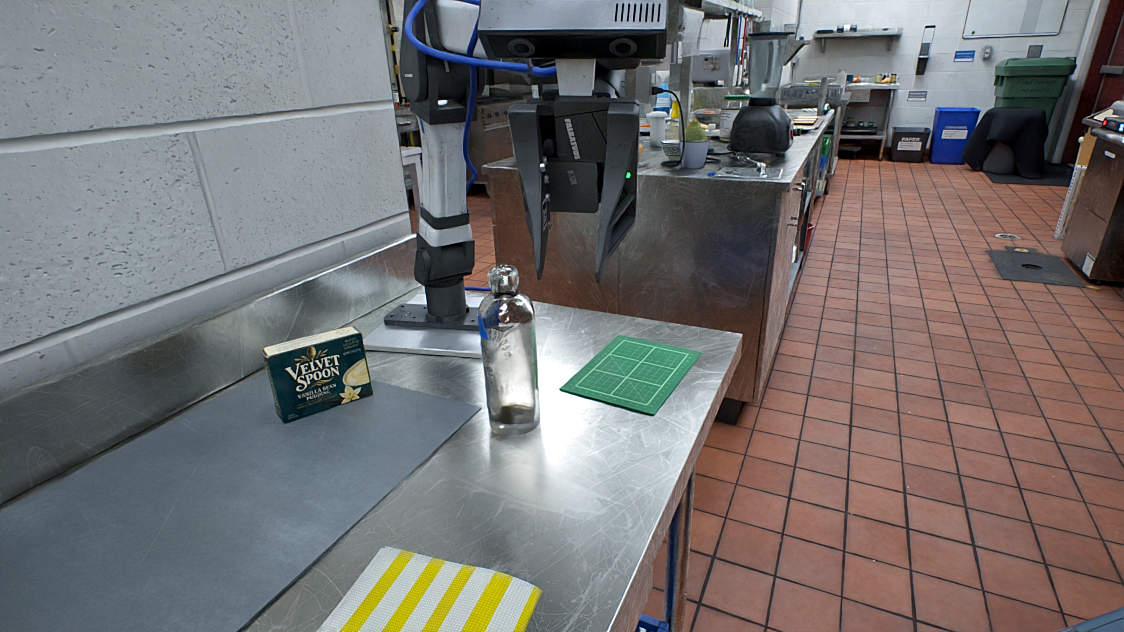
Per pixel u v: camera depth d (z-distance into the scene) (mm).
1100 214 3258
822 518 1706
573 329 925
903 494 1788
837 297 3238
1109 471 1857
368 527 541
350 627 434
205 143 750
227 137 775
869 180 6133
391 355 861
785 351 2669
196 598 470
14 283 596
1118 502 1731
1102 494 1763
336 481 598
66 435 625
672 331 908
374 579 475
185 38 710
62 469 627
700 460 1967
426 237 843
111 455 650
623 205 449
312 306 898
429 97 713
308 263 924
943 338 2742
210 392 767
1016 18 6561
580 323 945
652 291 2085
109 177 658
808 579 1510
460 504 566
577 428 676
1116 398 2237
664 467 608
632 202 463
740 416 2200
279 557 507
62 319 638
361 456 635
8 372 602
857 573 1523
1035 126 5865
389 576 477
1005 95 6338
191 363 738
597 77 475
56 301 630
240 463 630
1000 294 3209
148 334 721
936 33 6918
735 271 1927
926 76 7114
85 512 566
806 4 7360
